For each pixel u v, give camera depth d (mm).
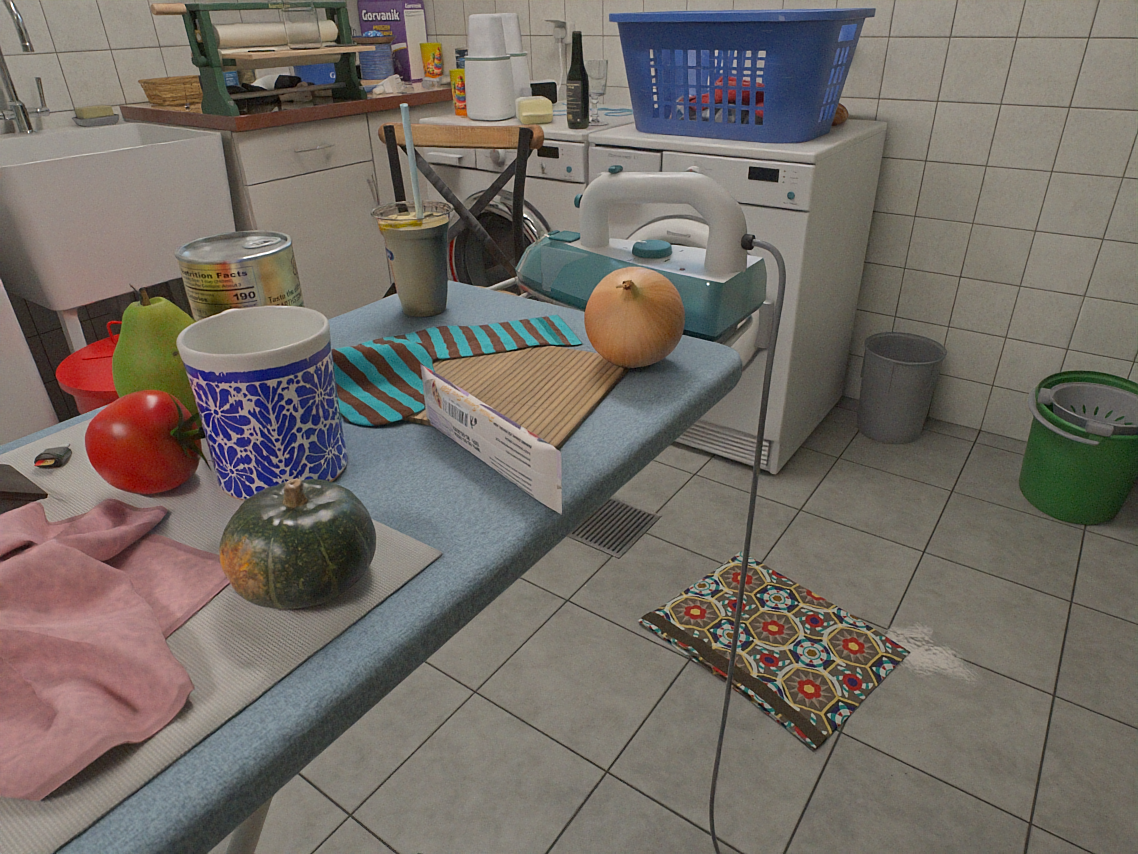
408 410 543
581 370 601
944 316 2166
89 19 2150
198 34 1905
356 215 2385
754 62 1654
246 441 432
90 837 272
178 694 315
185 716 315
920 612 1583
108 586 368
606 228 758
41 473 486
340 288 2409
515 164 1932
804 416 2102
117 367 497
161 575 393
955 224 2052
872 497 1951
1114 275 1890
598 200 734
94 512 415
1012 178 1931
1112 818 1180
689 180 673
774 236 1748
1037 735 1315
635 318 558
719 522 1870
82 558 364
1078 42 1746
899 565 1715
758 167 1698
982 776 1248
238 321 472
